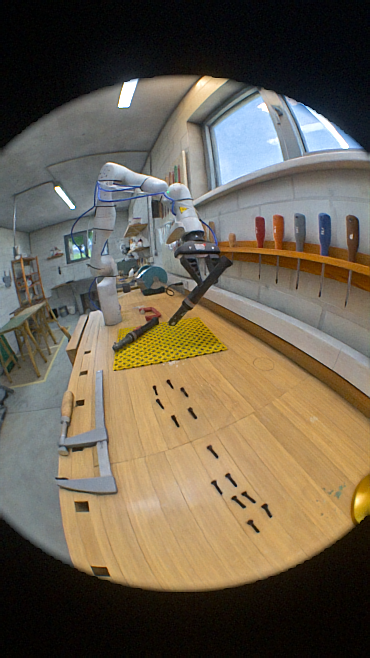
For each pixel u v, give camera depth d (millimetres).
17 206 1234
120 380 438
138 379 442
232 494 175
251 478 195
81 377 446
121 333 690
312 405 302
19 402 1252
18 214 1494
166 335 653
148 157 1281
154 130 766
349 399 272
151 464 234
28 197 1194
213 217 688
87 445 250
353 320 267
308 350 374
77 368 486
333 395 308
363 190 115
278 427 275
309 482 153
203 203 700
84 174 1321
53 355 2166
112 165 376
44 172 862
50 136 364
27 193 1081
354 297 253
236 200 515
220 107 308
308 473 169
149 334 669
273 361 471
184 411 343
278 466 202
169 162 888
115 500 165
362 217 158
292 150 244
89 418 318
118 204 3011
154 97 303
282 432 263
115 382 431
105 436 264
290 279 431
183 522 139
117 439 278
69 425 292
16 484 465
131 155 1180
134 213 2731
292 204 321
